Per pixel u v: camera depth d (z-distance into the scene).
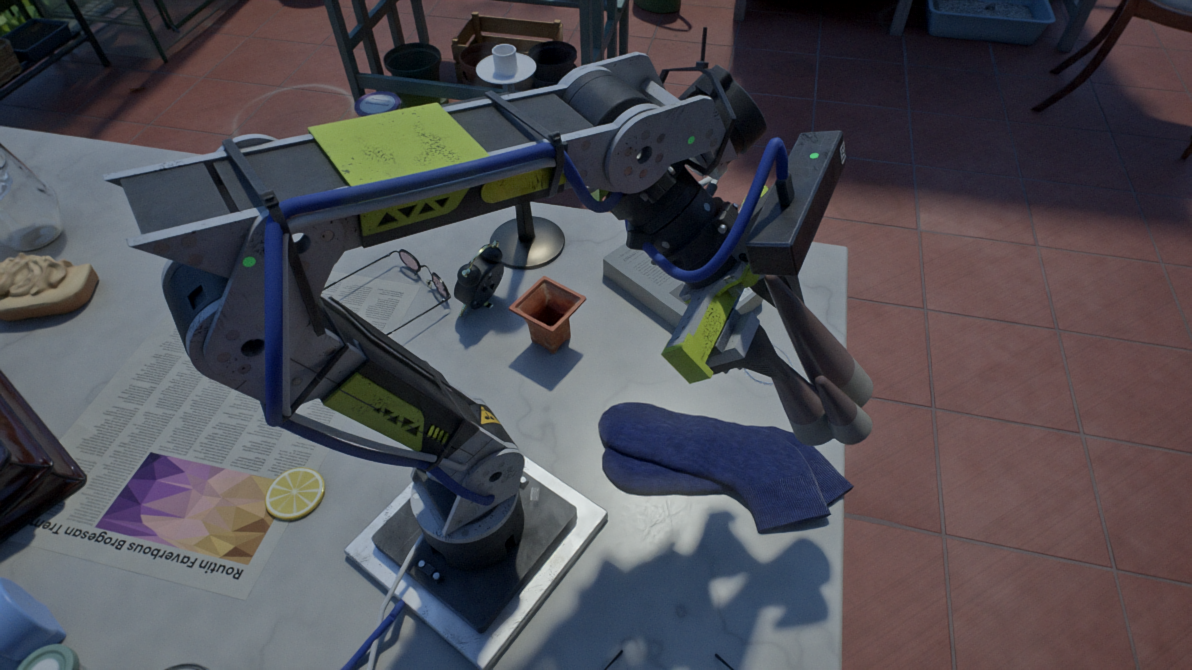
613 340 0.864
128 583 0.675
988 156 2.353
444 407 0.486
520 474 0.602
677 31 2.941
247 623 0.650
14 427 0.734
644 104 0.424
